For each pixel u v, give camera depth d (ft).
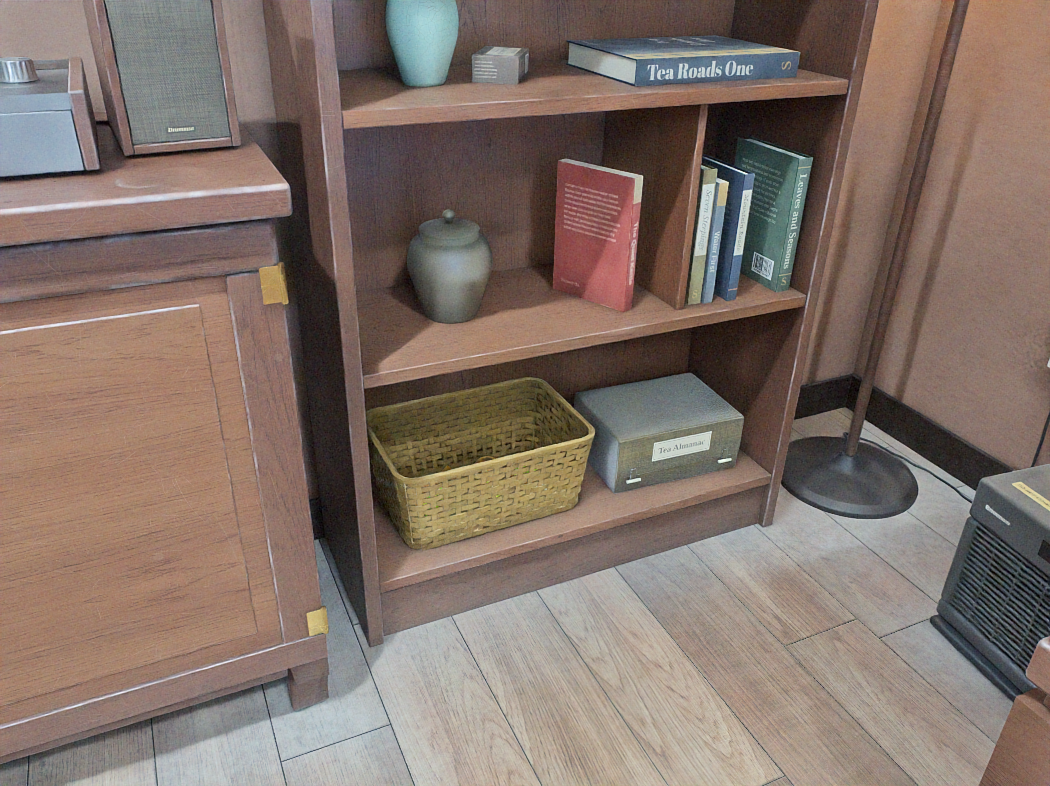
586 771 3.718
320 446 4.546
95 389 2.820
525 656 4.291
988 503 4.092
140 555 3.167
